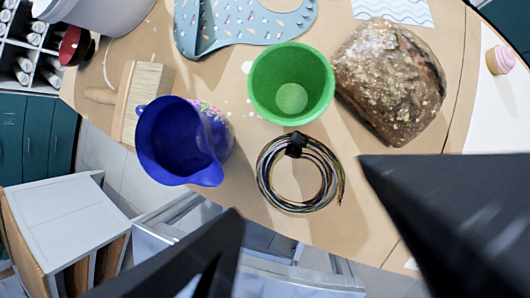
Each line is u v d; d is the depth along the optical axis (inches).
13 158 29.11
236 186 11.97
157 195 49.09
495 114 8.36
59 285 30.81
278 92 11.02
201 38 11.94
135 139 7.75
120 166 51.31
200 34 11.95
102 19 9.97
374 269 39.66
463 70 8.91
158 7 12.62
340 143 10.81
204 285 2.02
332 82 6.86
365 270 40.10
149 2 11.98
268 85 9.41
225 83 11.84
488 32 7.93
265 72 8.37
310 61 7.70
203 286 2.01
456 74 9.07
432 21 9.14
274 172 11.53
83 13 8.35
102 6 8.94
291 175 11.36
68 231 27.39
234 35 11.55
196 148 12.04
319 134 11.00
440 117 9.52
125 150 50.63
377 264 10.52
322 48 10.75
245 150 11.78
